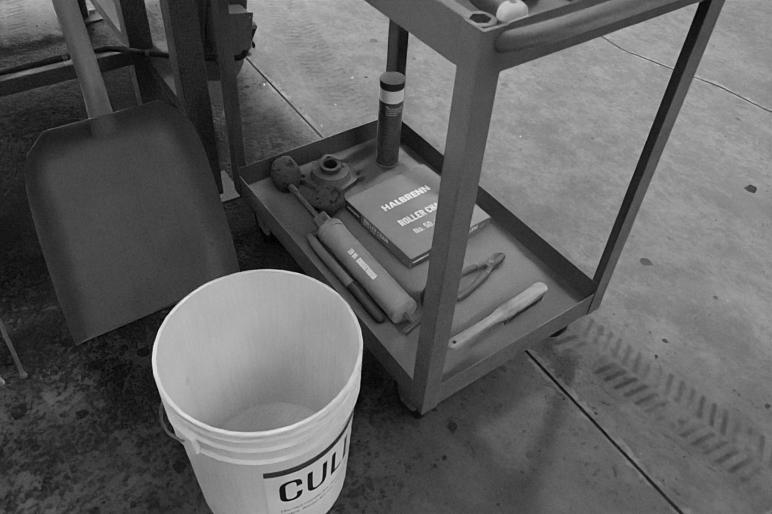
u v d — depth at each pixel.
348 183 1.649
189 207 1.489
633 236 1.778
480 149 0.842
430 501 1.245
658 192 1.911
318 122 2.061
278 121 2.053
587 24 0.699
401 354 1.318
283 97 2.150
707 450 1.349
